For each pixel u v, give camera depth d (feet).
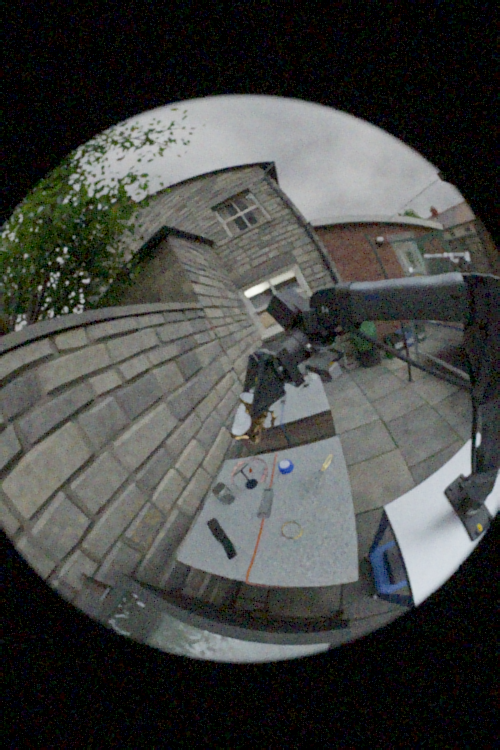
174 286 5.085
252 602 1.378
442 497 0.457
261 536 1.110
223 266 9.247
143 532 1.390
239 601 1.446
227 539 1.159
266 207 7.136
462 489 0.327
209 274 6.535
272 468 1.921
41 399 1.000
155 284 5.200
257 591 1.651
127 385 2.259
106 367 1.977
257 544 1.026
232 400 4.880
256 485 1.755
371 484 2.993
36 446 0.779
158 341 3.154
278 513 1.292
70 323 1.458
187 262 5.078
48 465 0.815
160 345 3.176
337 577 0.485
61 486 0.867
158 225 8.814
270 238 8.005
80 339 1.633
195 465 2.799
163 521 1.768
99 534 0.909
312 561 0.705
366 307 0.566
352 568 0.495
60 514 0.647
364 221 5.712
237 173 6.082
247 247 8.538
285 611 0.992
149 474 1.968
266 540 1.052
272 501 1.451
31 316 1.951
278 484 1.644
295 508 1.266
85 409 1.536
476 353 0.192
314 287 8.629
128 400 2.165
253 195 7.033
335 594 1.011
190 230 8.697
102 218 1.943
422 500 0.590
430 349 5.552
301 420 2.634
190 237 6.068
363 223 5.915
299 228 7.342
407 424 3.700
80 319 1.615
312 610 0.837
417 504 0.599
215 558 0.985
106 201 1.492
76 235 1.982
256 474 1.941
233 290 9.174
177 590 1.059
